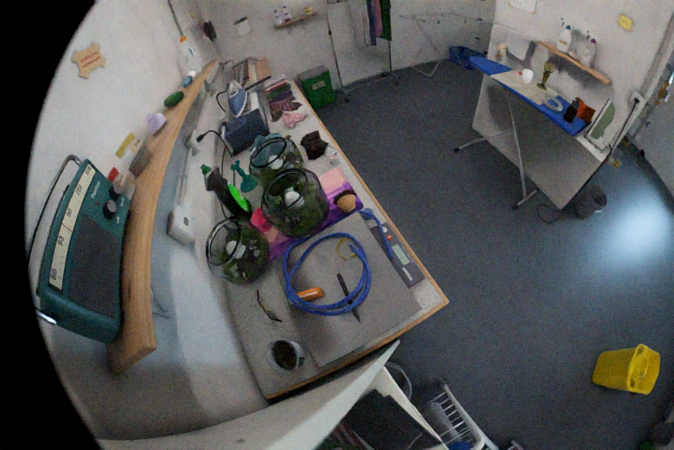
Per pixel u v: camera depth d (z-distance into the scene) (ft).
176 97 1.229
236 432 0.307
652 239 4.623
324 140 2.822
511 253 4.901
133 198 0.643
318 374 1.494
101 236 0.303
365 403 1.119
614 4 1.074
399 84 8.843
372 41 6.504
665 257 4.176
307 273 1.787
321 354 1.456
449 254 4.979
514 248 4.957
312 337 1.522
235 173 2.668
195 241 1.675
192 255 1.531
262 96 3.865
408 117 7.484
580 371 3.255
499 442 2.740
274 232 2.144
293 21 5.015
